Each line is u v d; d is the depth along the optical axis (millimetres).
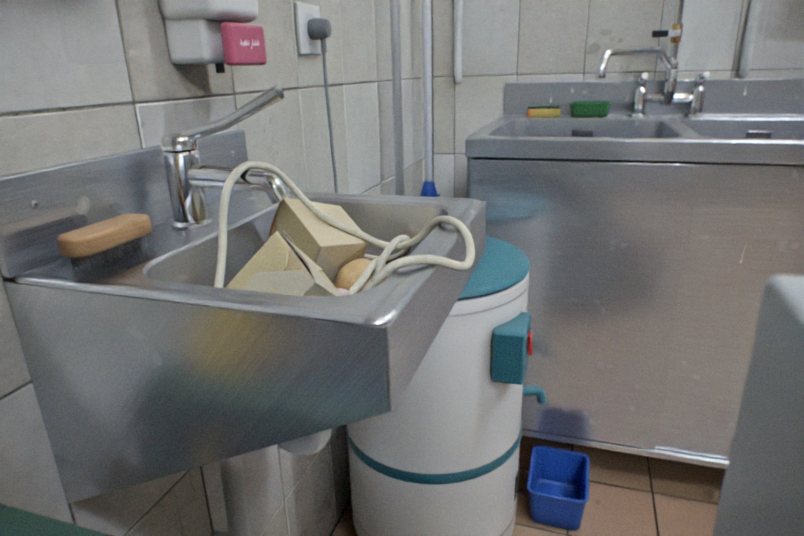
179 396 484
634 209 1180
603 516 1338
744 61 1520
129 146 637
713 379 1258
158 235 627
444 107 1844
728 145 1084
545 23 1668
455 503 1070
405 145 1609
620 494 1405
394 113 1362
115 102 614
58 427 553
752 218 1125
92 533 426
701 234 1165
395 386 419
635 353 1284
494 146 1224
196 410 484
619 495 1402
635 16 1591
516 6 1677
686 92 1601
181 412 490
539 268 1288
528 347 986
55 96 543
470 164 1276
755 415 217
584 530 1300
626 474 1472
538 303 1317
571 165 1190
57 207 540
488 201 1272
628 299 1248
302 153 1028
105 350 494
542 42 1688
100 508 638
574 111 1631
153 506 727
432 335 518
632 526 1307
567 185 1207
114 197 606
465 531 1100
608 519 1329
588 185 1193
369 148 1345
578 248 1244
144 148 647
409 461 1042
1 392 515
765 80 1532
